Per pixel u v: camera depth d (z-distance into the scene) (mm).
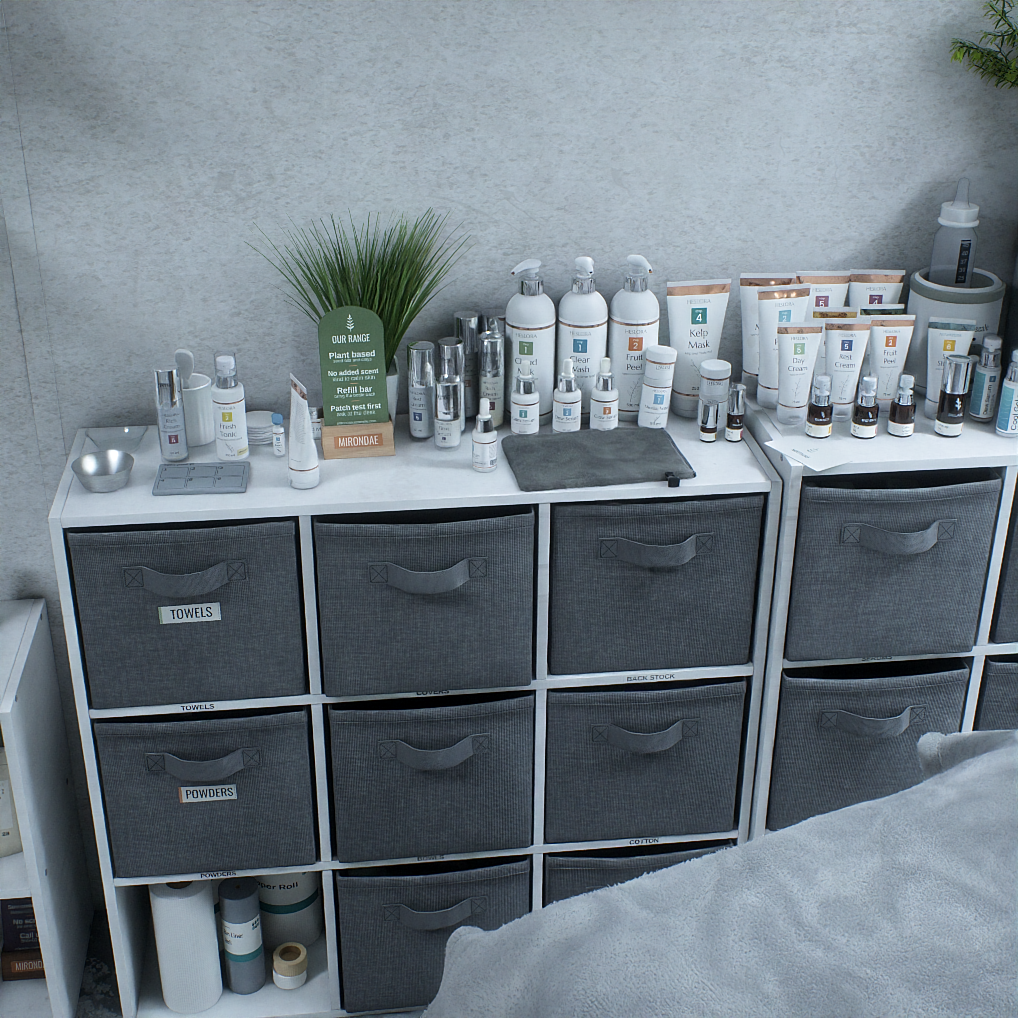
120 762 2007
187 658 1947
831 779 2142
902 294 2162
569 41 1942
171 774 2014
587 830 2164
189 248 2001
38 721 2108
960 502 1953
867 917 1326
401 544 1894
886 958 1281
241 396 1958
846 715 2080
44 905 2085
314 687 1999
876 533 1946
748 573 2007
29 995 2286
